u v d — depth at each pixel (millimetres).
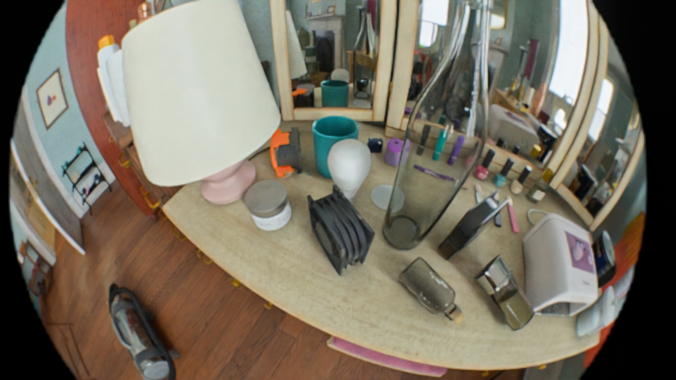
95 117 503
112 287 558
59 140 575
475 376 432
